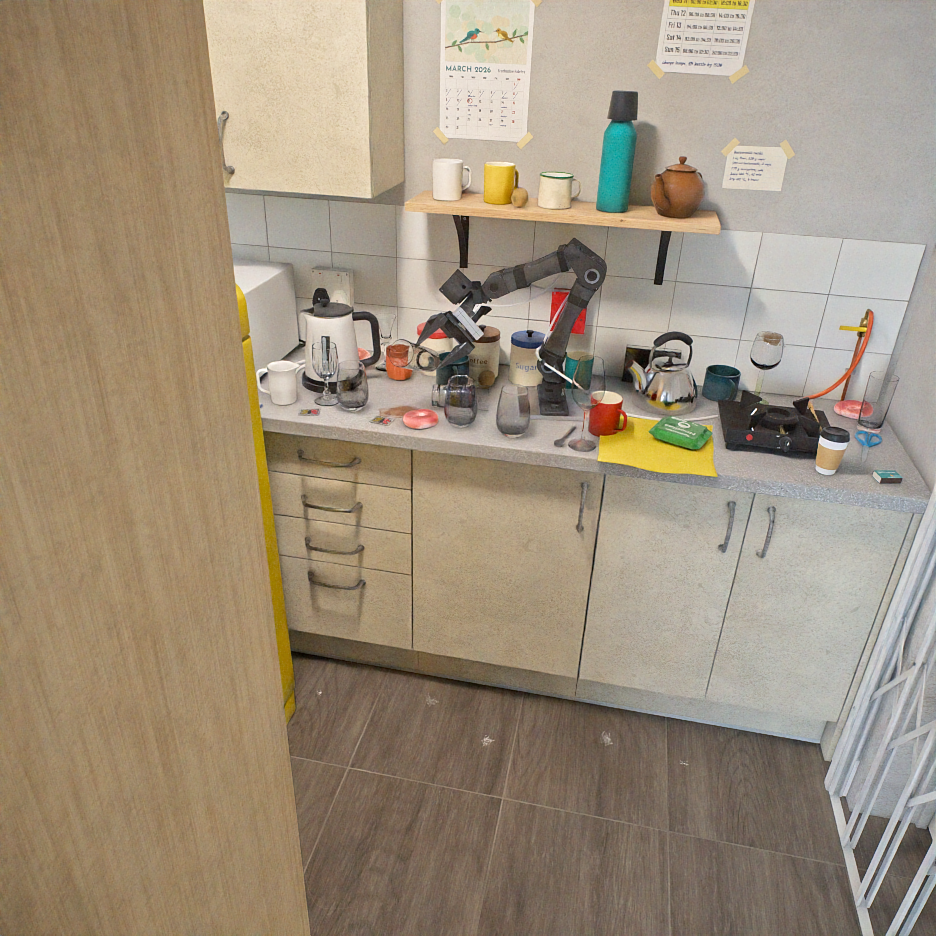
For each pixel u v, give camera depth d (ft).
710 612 6.779
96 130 1.438
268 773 2.699
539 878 6.183
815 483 5.924
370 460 6.757
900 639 5.987
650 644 7.076
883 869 5.806
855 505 5.898
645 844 6.476
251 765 2.541
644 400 6.952
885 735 5.890
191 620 2.025
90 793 1.683
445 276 7.559
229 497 2.148
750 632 6.792
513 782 6.973
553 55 6.496
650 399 6.906
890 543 6.127
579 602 7.016
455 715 7.639
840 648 6.680
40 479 1.409
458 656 7.624
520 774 7.051
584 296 6.409
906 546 6.112
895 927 5.323
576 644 7.251
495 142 6.910
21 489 1.366
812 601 6.518
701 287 7.115
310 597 7.657
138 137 1.560
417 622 7.525
